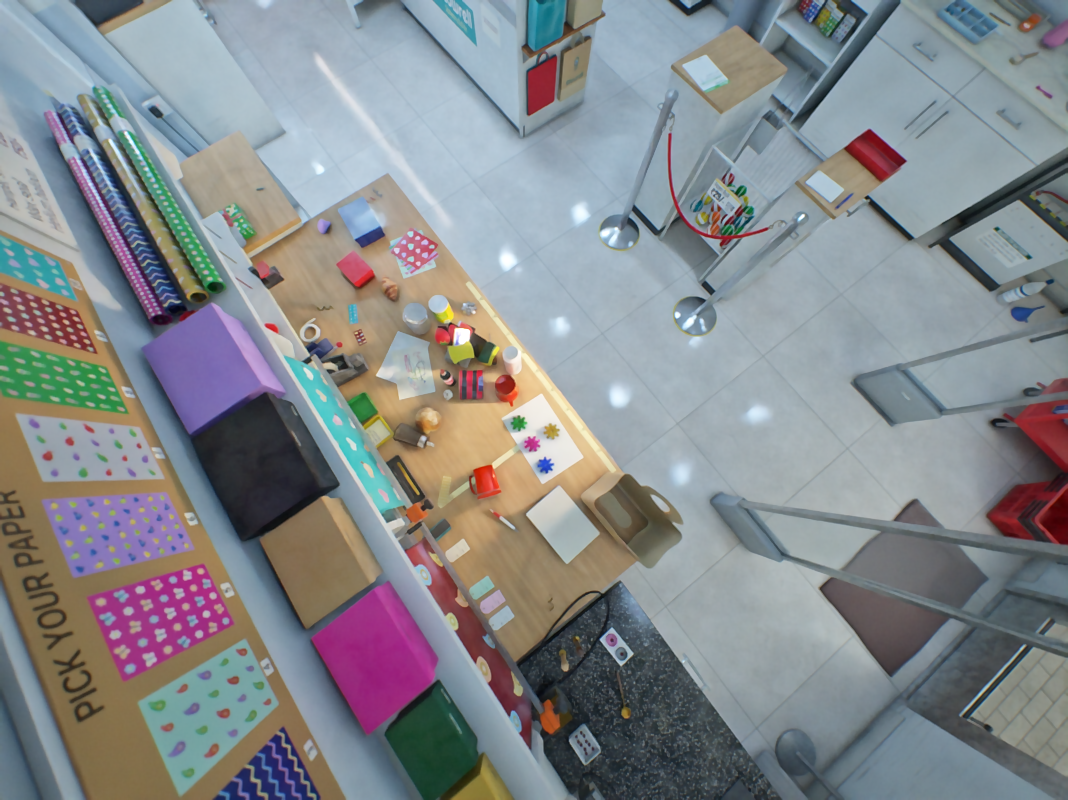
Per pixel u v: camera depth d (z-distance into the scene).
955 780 1.492
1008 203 2.030
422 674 0.537
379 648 0.545
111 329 0.628
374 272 1.439
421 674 0.537
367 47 2.872
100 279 0.681
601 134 2.670
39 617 0.324
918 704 1.824
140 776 0.316
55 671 0.312
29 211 0.619
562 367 2.287
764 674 1.914
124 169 0.772
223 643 0.455
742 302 2.374
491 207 2.541
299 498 0.583
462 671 0.595
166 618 0.416
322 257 1.455
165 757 0.339
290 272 1.442
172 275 0.754
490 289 2.405
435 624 0.610
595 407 2.230
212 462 0.596
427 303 1.408
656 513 1.072
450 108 2.732
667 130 1.899
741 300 2.377
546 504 1.173
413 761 0.526
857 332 2.324
